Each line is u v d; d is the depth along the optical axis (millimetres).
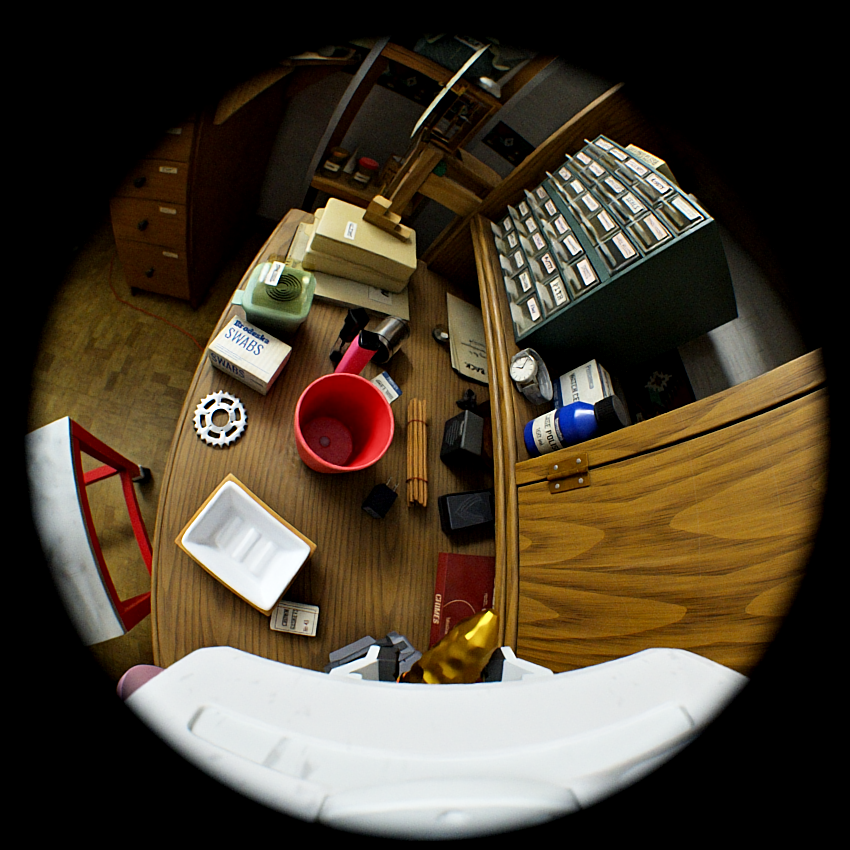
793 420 76
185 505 247
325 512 340
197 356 841
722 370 293
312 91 510
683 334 274
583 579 181
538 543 226
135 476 562
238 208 788
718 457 119
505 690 73
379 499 358
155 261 579
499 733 51
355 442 375
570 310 279
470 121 373
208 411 286
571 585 188
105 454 377
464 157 459
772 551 74
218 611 230
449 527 408
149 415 694
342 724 54
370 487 384
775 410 87
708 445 126
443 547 417
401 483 411
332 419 373
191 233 550
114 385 622
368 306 455
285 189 928
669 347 304
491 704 66
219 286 941
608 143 229
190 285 733
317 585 305
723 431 118
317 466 292
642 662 70
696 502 126
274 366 313
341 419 375
